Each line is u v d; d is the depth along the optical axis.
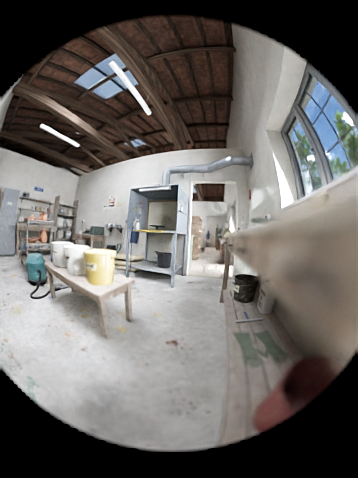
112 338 0.768
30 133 1.627
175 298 1.685
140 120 3.636
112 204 3.521
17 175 1.758
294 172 0.933
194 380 0.446
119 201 3.447
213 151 2.727
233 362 0.424
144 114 3.268
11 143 1.405
